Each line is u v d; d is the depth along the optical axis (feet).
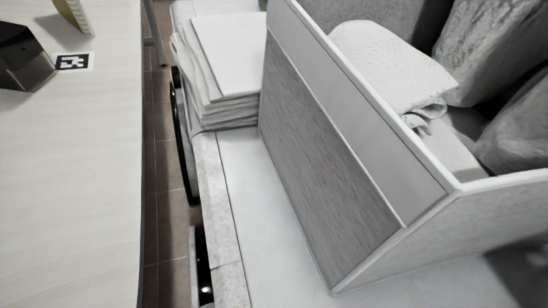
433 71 1.053
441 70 1.066
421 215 0.694
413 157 0.668
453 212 0.707
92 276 1.494
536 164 1.198
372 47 1.132
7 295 1.464
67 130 2.090
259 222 1.589
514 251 1.598
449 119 1.625
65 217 1.679
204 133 1.986
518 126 1.201
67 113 2.196
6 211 1.699
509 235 1.232
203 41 2.198
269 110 1.654
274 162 1.785
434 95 1.022
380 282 1.433
